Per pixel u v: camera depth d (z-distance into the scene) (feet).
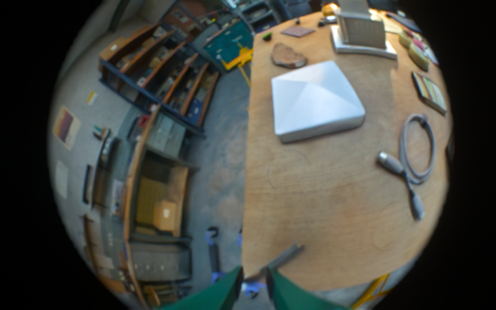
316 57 0.760
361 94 0.476
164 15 4.196
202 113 6.424
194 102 6.330
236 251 2.848
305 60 0.747
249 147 0.757
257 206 0.574
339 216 0.359
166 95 4.648
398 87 0.317
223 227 3.447
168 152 4.193
